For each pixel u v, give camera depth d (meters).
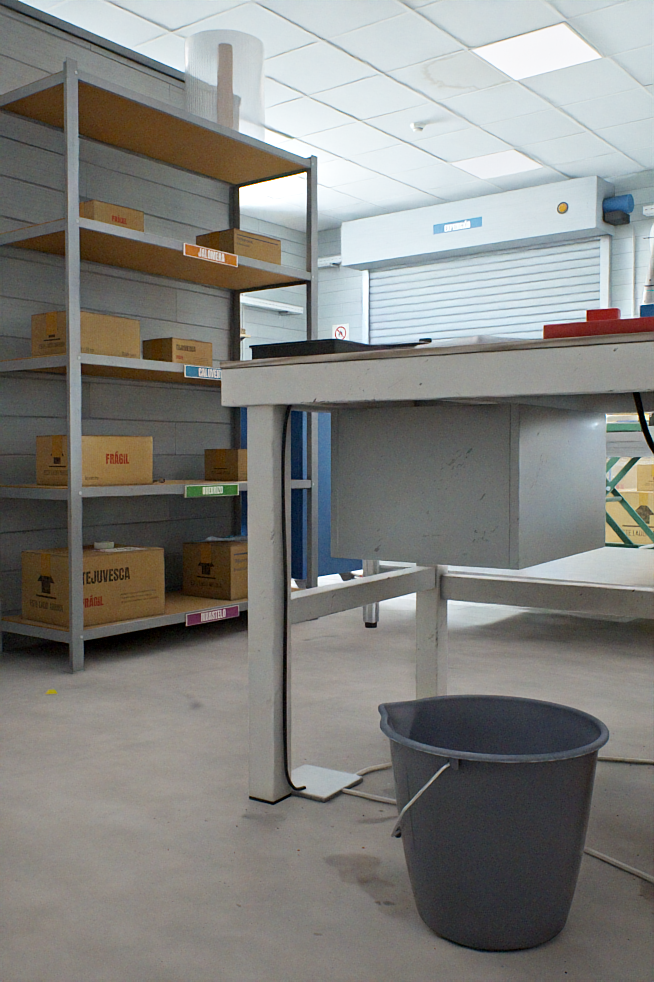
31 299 3.205
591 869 1.490
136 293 3.565
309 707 2.450
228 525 3.984
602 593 2.104
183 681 2.733
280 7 5.038
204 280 3.733
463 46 5.514
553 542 1.809
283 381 1.710
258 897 1.397
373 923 1.319
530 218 8.132
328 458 4.070
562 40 5.425
